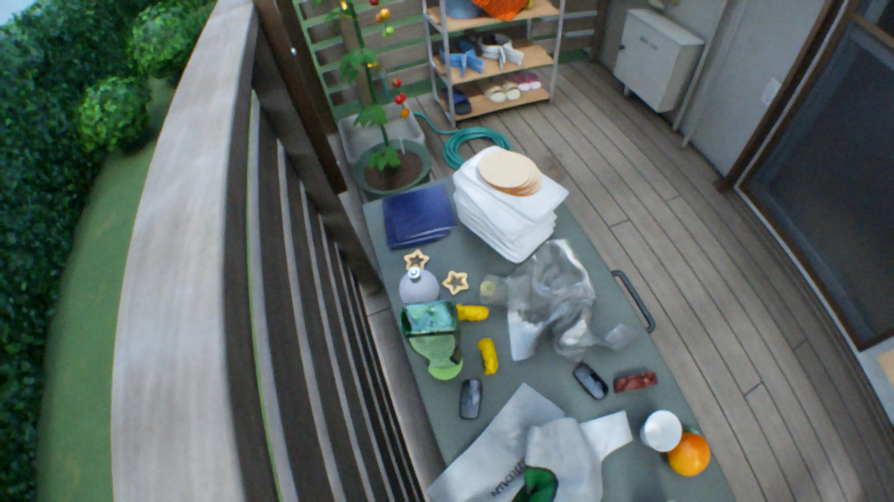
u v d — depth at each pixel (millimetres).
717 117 1487
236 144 283
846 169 967
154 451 147
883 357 1019
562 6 1438
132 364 173
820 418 969
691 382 1126
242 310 212
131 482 138
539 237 753
